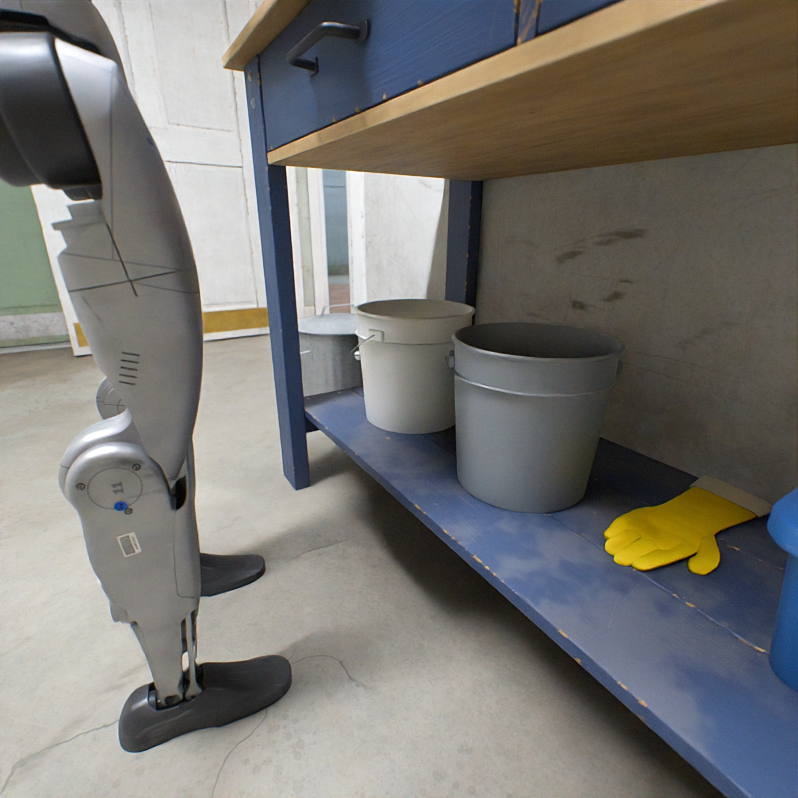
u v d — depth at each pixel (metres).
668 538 0.589
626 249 0.839
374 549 0.886
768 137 0.558
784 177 0.631
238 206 2.361
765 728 0.376
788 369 0.667
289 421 1.016
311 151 0.689
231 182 2.311
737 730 0.374
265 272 0.960
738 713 0.387
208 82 2.134
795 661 0.397
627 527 0.611
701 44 0.283
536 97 0.399
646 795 0.503
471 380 0.629
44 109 0.316
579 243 0.918
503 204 1.068
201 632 0.701
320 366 1.362
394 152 0.691
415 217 1.369
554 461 0.621
